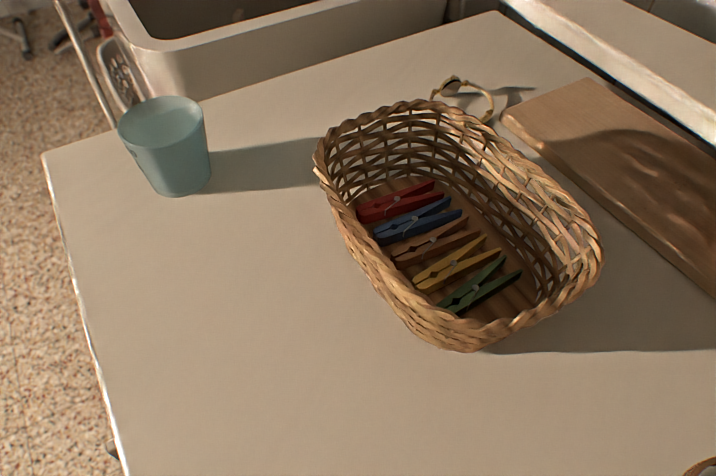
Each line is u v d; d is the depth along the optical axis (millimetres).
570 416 290
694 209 378
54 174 421
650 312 336
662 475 270
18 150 1713
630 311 336
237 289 347
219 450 278
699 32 482
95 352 316
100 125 1801
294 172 423
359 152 375
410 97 492
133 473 270
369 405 295
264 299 342
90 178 418
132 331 325
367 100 488
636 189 392
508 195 354
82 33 2226
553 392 300
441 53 545
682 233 363
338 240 375
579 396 298
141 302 340
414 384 303
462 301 322
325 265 360
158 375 306
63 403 1144
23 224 1495
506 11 690
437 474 270
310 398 297
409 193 385
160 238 376
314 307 338
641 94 348
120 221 387
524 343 321
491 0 669
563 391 300
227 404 295
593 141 429
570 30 382
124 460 274
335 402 296
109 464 1059
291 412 292
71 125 1802
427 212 373
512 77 516
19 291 1341
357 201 393
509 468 272
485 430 285
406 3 600
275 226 384
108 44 1695
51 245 1444
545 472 271
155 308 337
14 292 1339
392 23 612
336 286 349
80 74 2014
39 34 2222
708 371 308
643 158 415
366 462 274
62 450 1077
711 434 284
